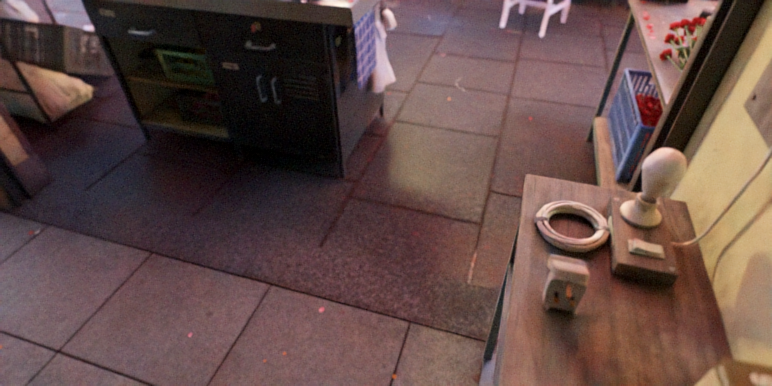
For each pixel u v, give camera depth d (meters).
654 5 1.828
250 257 1.782
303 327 1.536
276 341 1.496
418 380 1.387
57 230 1.915
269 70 1.853
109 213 1.992
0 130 1.913
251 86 1.940
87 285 1.686
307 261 1.763
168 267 1.750
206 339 1.505
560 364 0.594
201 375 1.407
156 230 1.906
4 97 2.591
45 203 2.049
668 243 0.720
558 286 0.628
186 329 1.535
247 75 1.907
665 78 1.321
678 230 0.783
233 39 1.807
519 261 0.733
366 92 2.222
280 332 1.522
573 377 0.580
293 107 1.943
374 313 1.577
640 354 0.604
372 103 2.353
